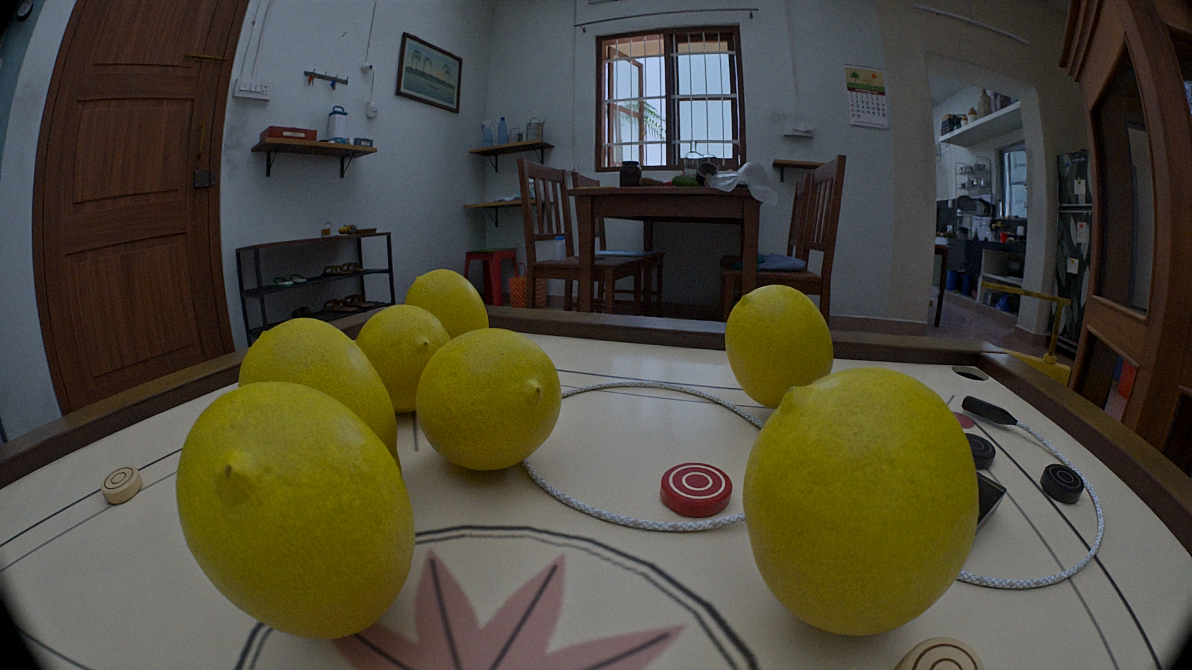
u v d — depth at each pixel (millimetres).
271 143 1130
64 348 369
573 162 2617
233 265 1166
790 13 1901
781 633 78
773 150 2195
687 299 2600
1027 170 1638
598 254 2158
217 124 941
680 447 187
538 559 114
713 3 2055
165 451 117
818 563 55
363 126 1746
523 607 93
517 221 2902
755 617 86
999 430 155
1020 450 129
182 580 56
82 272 449
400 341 180
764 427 84
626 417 220
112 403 114
